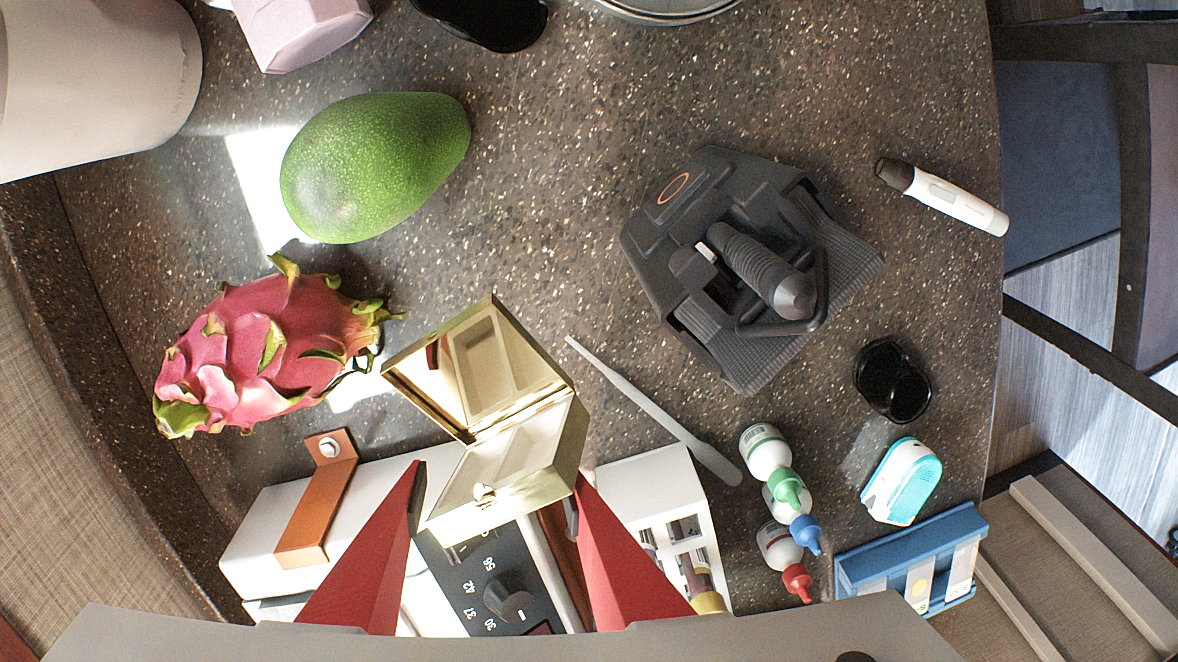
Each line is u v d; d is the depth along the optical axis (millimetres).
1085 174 1044
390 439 347
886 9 269
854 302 339
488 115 279
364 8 224
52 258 249
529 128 284
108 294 289
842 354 353
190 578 312
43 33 131
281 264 263
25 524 207
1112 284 1395
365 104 218
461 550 287
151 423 316
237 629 61
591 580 130
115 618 56
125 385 298
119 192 266
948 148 304
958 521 408
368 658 61
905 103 292
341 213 218
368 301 271
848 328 346
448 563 293
